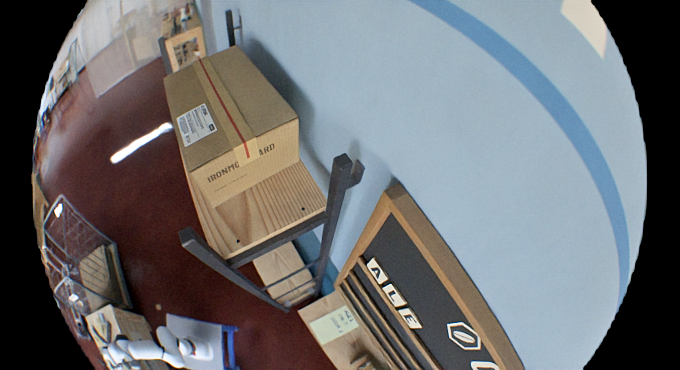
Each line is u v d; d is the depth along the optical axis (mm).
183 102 509
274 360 1612
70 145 2293
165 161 2413
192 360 1134
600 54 65
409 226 358
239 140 464
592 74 87
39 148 1906
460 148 262
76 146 2310
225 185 517
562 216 164
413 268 439
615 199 94
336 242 871
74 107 2784
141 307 1577
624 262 67
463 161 266
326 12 355
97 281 1281
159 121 2698
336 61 401
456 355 409
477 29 173
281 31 534
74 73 3221
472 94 217
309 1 377
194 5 3037
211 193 503
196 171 428
